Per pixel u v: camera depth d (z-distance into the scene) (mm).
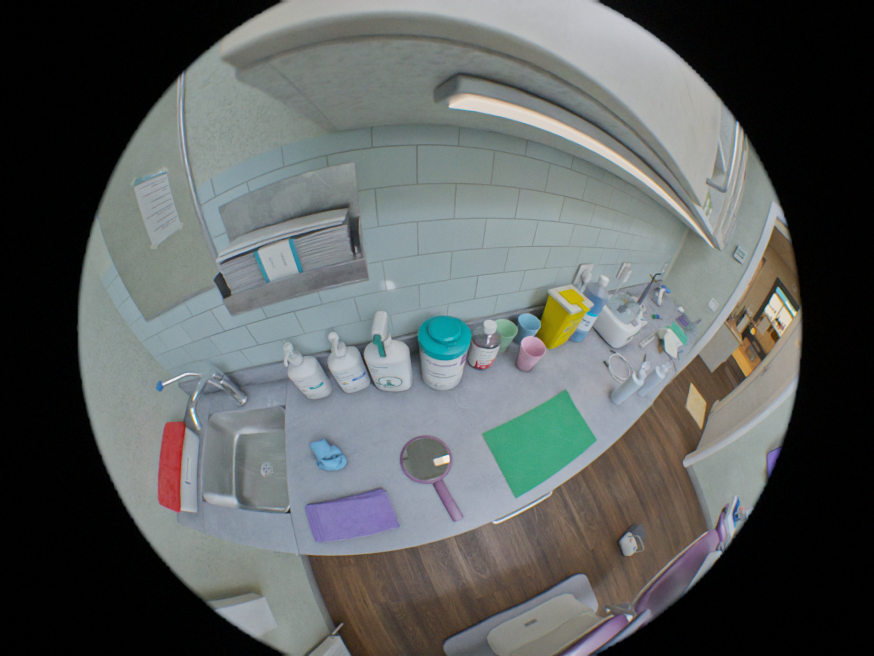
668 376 546
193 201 157
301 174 243
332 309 457
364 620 338
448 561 710
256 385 505
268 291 268
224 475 345
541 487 365
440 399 531
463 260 482
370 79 61
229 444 439
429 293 520
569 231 505
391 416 493
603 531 692
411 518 325
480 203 391
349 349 474
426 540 291
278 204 259
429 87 83
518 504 343
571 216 469
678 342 681
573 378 572
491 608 444
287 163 221
